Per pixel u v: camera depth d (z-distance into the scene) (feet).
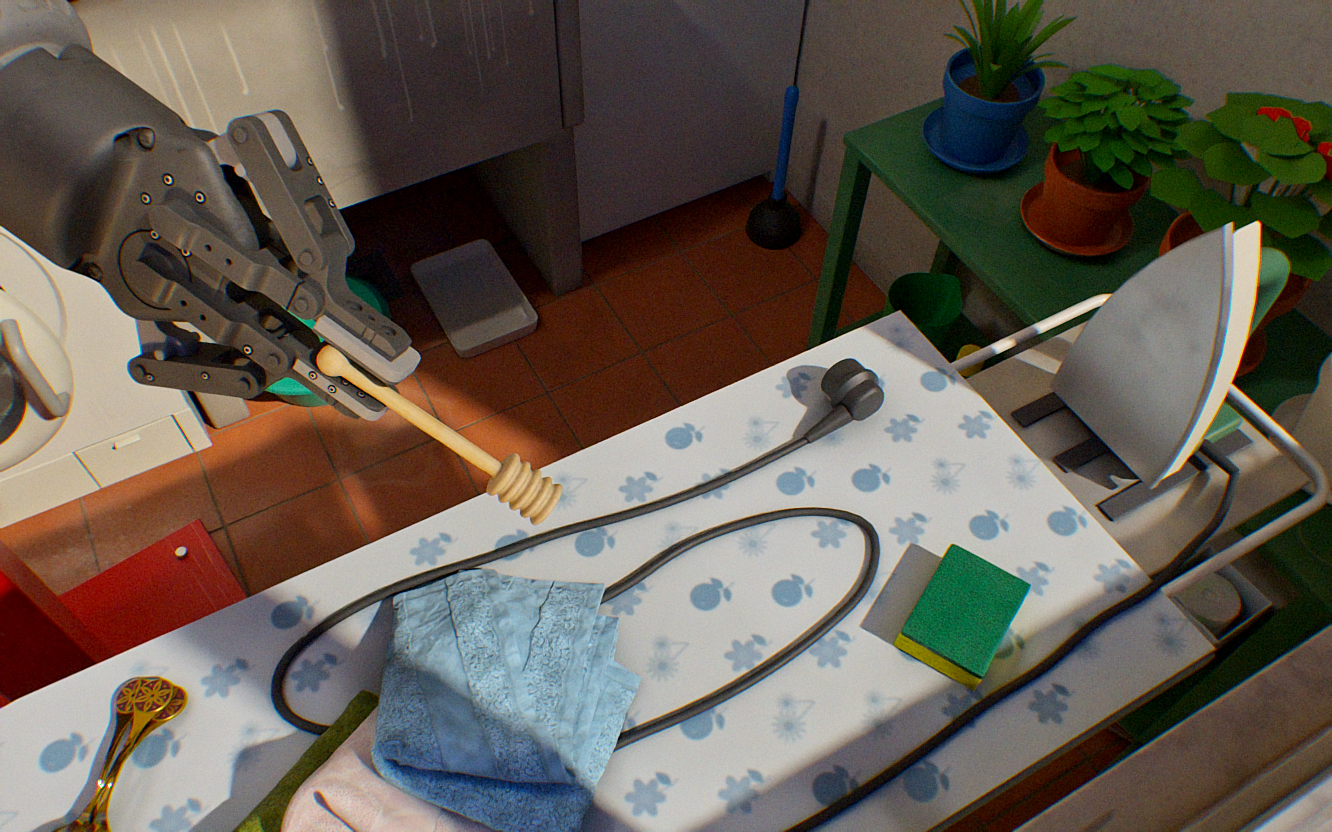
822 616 2.295
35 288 4.734
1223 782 1.795
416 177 5.281
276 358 1.323
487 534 2.408
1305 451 2.696
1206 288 2.150
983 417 2.624
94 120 1.222
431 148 5.197
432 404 6.246
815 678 2.210
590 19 5.593
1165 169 3.486
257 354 1.333
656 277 6.884
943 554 2.391
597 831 2.020
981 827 4.836
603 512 2.446
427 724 1.917
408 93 4.902
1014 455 2.556
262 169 1.226
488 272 6.880
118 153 1.255
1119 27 4.399
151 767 2.082
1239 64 3.984
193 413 5.737
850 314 6.711
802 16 6.349
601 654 2.151
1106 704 2.184
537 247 6.654
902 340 2.772
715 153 6.849
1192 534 2.548
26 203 1.223
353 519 5.765
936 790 2.075
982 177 4.543
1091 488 2.623
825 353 2.742
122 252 1.322
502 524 2.424
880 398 2.549
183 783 2.065
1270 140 3.215
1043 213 4.262
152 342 1.394
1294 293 3.626
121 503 5.808
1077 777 4.972
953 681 2.210
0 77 1.206
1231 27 3.953
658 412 6.227
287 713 2.132
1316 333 4.029
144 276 1.296
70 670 4.394
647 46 5.919
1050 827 1.747
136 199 1.286
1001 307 5.819
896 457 2.549
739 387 2.672
